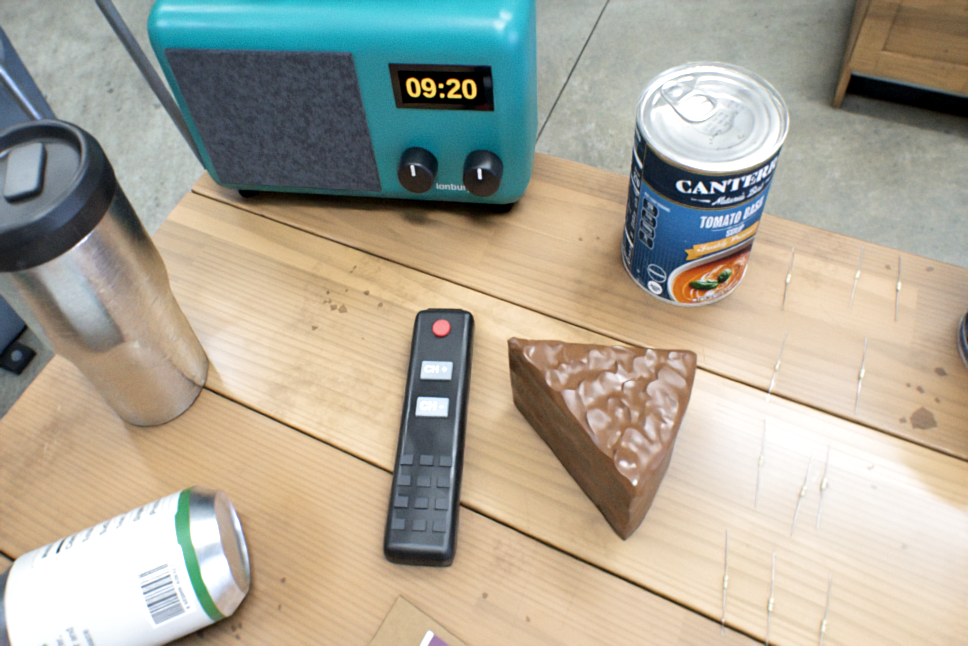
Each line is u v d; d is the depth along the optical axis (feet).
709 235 1.466
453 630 1.302
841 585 1.281
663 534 1.360
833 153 6.136
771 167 1.394
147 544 1.213
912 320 1.559
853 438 1.427
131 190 6.717
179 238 1.901
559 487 1.430
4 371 5.707
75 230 1.186
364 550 1.398
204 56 1.572
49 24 8.401
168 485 1.513
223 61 1.574
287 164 1.771
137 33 8.126
